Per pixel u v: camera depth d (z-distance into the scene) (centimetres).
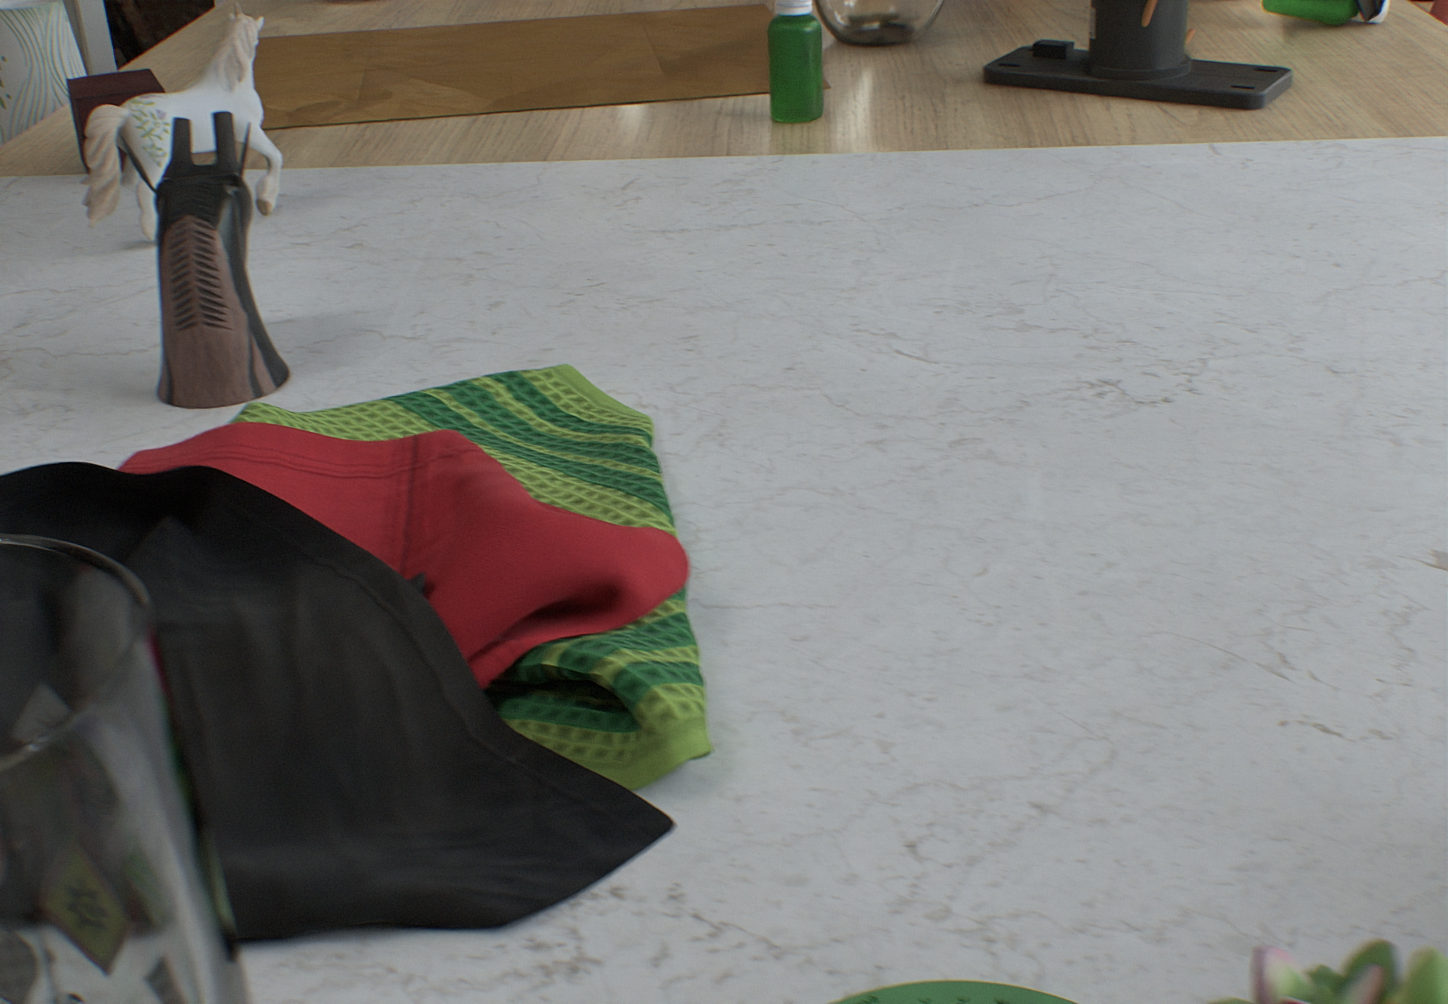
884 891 42.4
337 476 57.9
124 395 72.5
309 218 93.7
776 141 104.5
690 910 42.1
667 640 50.3
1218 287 78.8
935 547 57.9
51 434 69.2
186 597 50.4
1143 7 108.4
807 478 62.9
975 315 76.8
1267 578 55.2
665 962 40.5
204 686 46.8
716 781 46.7
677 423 67.7
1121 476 62.1
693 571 57.1
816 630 53.5
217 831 43.5
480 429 65.2
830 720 49.1
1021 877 42.7
